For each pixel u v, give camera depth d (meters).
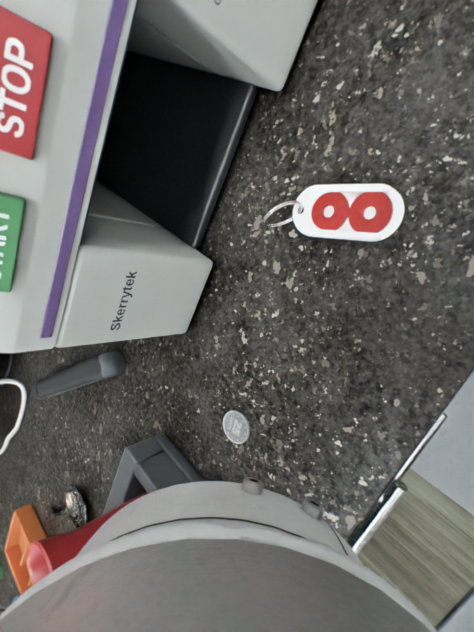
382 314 0.183
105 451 0.367
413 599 1.041
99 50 0.133
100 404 0.368
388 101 0.176
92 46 0.130
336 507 0.206
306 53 0.202
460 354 0.162
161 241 0.237
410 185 0.172
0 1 0.112
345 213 0.190
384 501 0.269
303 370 0.215
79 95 0.136
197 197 0.247
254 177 0.230
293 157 0.211
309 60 0.202
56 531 0.454
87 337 0.203
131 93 0.288
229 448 0.256
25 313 0.169
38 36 0.118
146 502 0.083
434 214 0.166
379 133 0.180
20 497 0.529
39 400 0.466
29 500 0.507
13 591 0.571
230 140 0.226
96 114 0.143
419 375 0.174
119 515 0.082
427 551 1.010
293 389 0.220
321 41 0.196
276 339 0.226
